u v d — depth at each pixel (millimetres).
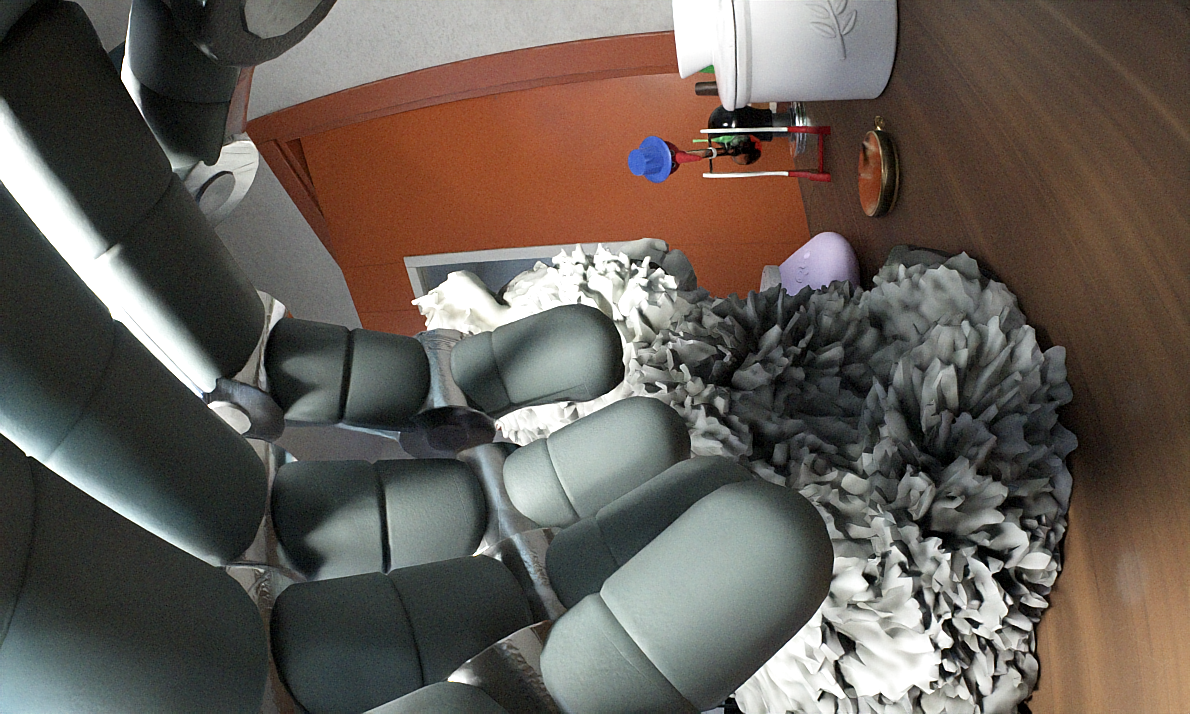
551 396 80
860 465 125
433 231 1200
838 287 168
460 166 1097
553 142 1037
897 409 121
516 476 73
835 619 107
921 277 136
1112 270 85
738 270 1127
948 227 177
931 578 100
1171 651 56
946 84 161
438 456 84
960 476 103
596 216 1115
